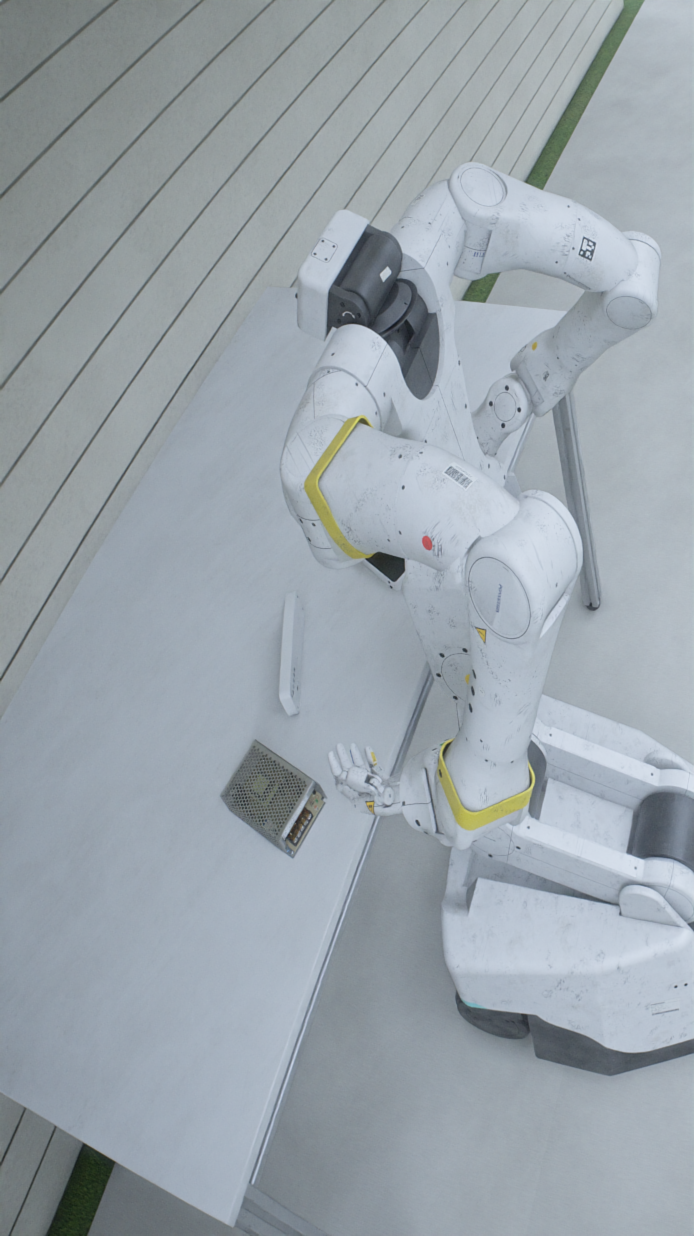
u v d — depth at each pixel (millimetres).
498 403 1558
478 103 3412
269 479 1818
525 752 992
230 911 1299
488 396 1558
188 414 1959
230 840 1366
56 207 1573
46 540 1651
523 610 819
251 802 1359
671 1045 1851
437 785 1031
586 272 1286
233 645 1583
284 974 1244
